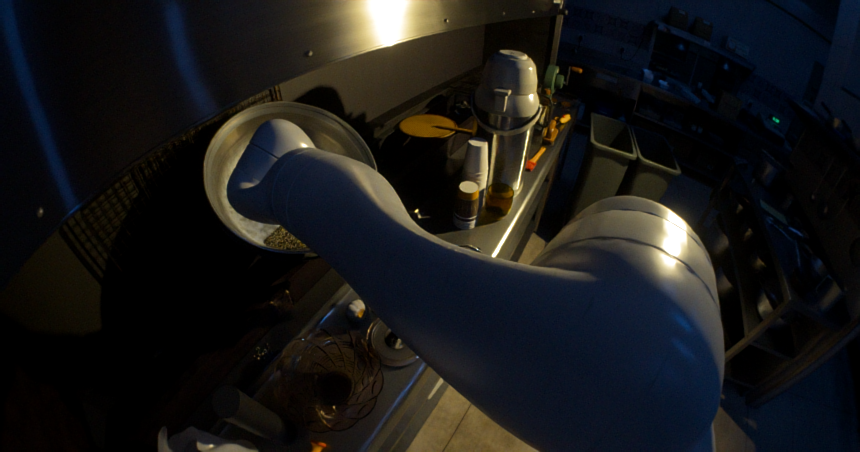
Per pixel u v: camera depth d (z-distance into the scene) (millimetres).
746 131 2179
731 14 1929
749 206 1632
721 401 1156
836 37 586
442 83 1408
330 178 172
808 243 968
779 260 889
